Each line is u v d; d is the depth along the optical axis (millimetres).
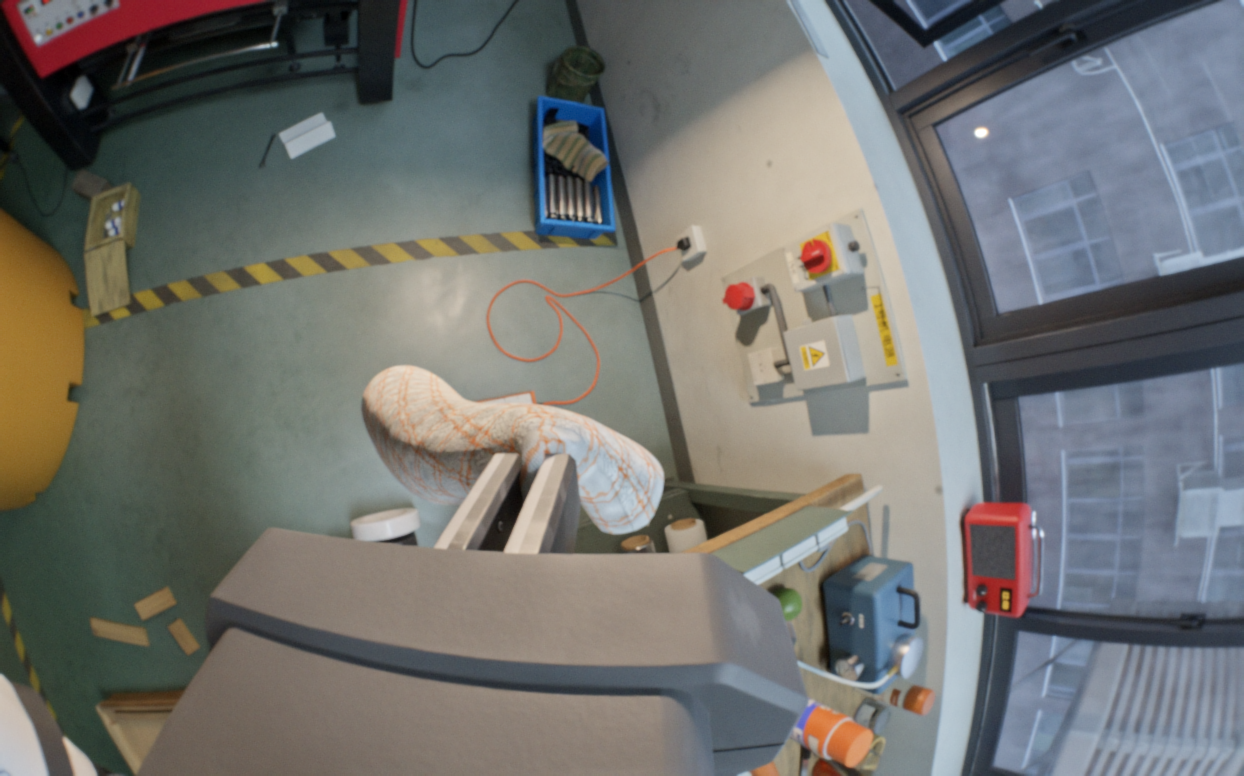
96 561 702
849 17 880
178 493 905
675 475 1653
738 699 52
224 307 1033
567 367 1518
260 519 1025
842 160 825
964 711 812
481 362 1391
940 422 775
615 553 1315
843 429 976
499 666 52
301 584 61
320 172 1198
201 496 942
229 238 1047
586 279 1589
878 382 860
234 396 1030
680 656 53
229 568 951
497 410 177
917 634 823
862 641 722
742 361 1231
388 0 843
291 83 1146
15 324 416
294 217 1154
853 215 829
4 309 366
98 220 755
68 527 657
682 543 1301
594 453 161
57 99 408
